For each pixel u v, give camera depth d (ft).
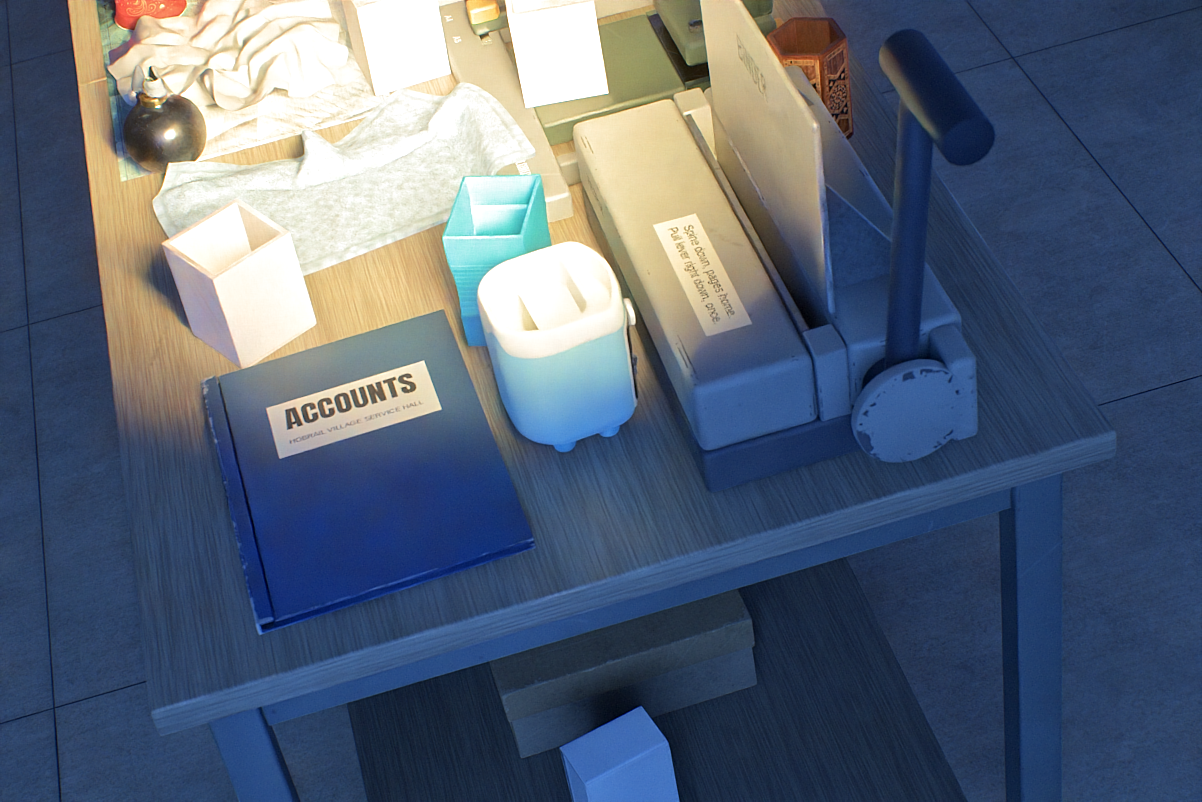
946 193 6.001
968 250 5.791
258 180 6.451
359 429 5.547
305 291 5.888
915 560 8.342
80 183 11.314
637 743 6.214
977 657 7.921
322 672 4.994
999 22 11.190
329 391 5.684
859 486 5.158
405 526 5.240
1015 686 5.894
